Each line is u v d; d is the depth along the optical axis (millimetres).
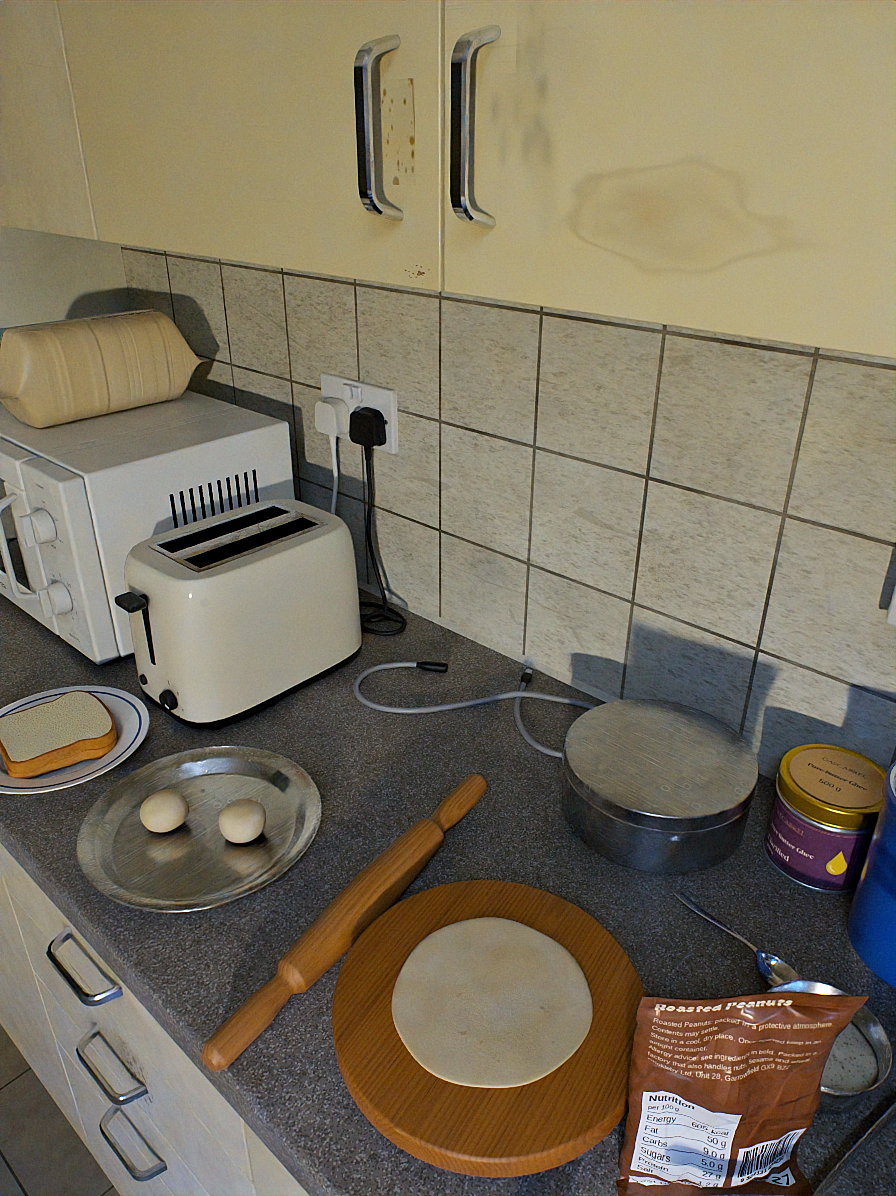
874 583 792
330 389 1207
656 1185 569
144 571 954
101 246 1444
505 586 1118
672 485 900
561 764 951
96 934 751
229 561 963
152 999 697
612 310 517
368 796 904
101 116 809
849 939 745
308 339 1217
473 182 553
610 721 897
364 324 1130
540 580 1073
